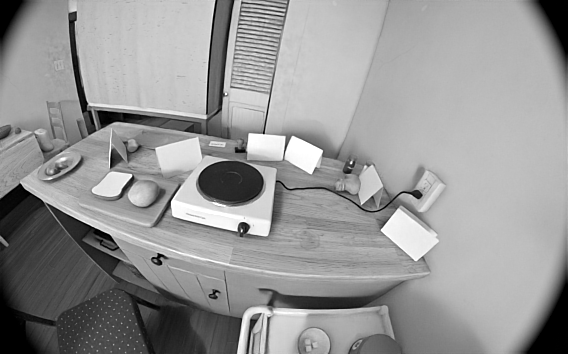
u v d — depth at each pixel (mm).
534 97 159
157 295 840
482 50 274
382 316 456
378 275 365
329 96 1117
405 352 332
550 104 126
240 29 1059
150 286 782
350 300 553
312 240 433
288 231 444
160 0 722
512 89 209
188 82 1031
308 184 634
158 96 1080
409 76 614
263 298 541
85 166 442
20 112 727
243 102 1348
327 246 424
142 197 369
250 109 1382
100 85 996
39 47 715
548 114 133
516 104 204
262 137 682
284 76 1061
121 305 442
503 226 218
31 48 636
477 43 284
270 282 447
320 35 907
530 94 167
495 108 261
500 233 221
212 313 856
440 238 386
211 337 737
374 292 512
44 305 433
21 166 642
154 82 1020
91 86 986
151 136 695
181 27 831
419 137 547
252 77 1256
